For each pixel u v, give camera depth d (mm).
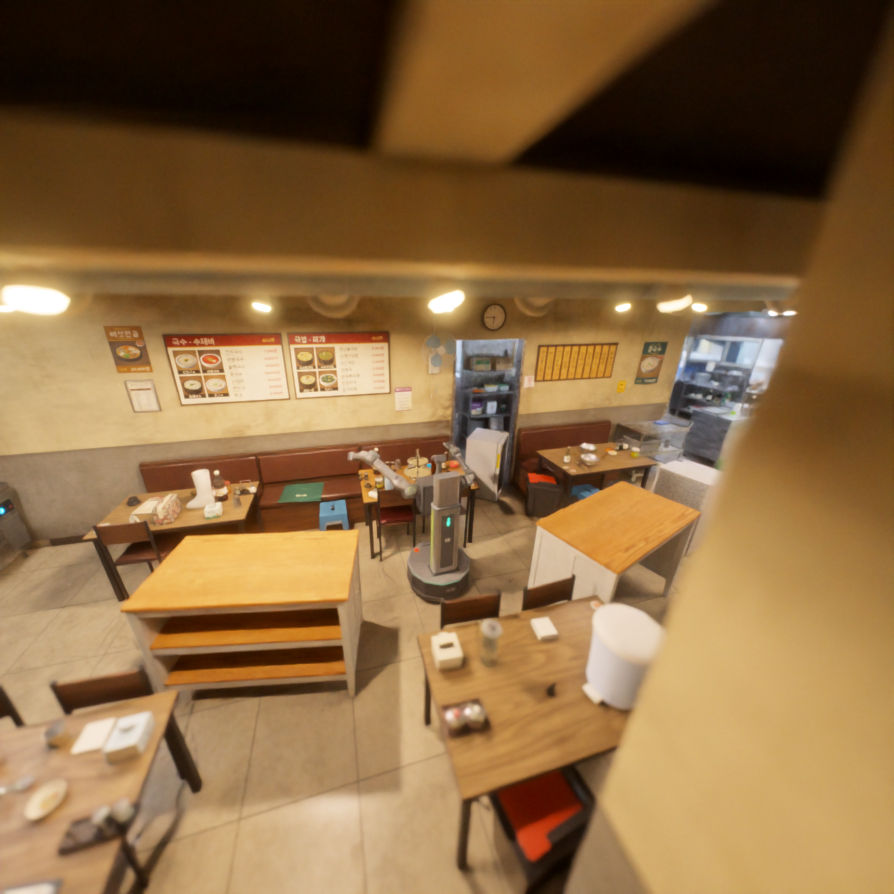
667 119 640
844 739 454
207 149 543
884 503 402
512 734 1426
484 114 480
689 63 495
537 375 4380
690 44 460
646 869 809
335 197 608
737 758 588
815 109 609
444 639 1741
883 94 377
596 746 1387
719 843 632
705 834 657
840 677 452
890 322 386
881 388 397
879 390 398
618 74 518
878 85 379
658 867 774
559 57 372
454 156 611
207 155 545
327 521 3392
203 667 2153
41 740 1406
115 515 2954
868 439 410
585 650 1779
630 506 2760
